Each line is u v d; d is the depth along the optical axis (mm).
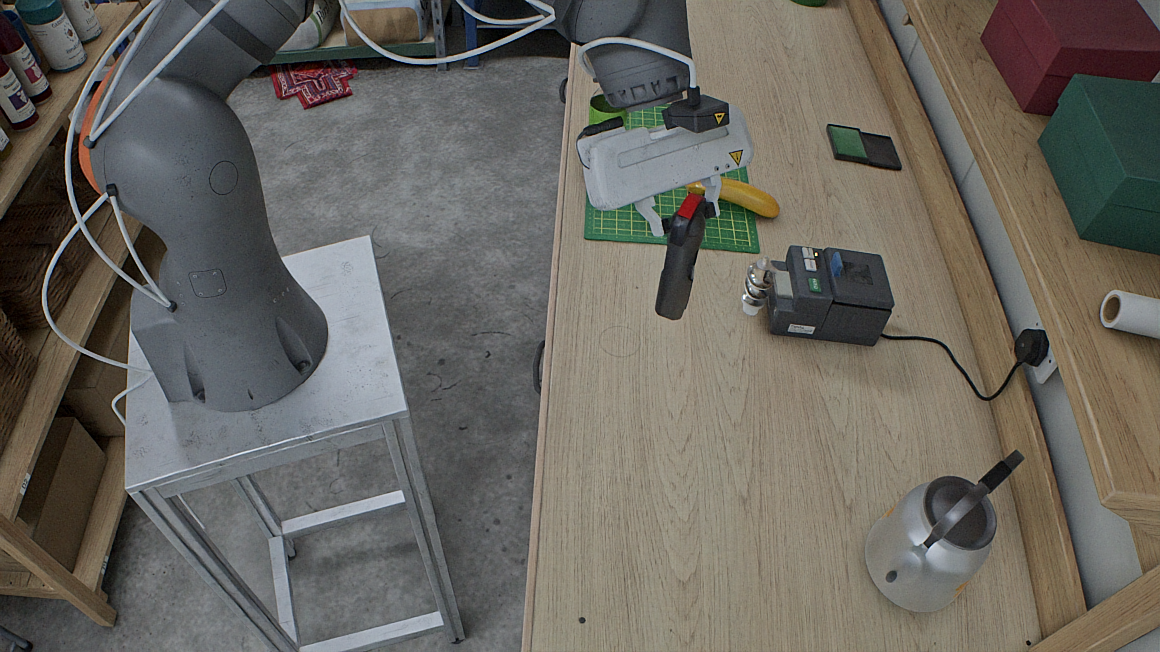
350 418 1025
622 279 1175
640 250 1204
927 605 915
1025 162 657
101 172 698
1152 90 598
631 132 714
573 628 941
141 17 632
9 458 1481
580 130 1345
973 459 1052
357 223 2490
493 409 2161
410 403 2169
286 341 1008
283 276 958
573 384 1088
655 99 694
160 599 1920
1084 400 532
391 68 2934
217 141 698
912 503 870
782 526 1000
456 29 3079
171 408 1036
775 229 1237
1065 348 555
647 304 1154
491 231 2466
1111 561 844
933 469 1042
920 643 936
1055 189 641
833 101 1425
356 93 2852
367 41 720
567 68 2922
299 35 2751
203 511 2027
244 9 662
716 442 1051
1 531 1392
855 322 1078
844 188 1296
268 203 2552
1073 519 929
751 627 943
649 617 947
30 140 1347
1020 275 1045
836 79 1466
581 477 1026
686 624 944
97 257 1734
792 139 1355
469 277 2374
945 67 730
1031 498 975
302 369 1044
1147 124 575
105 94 678
